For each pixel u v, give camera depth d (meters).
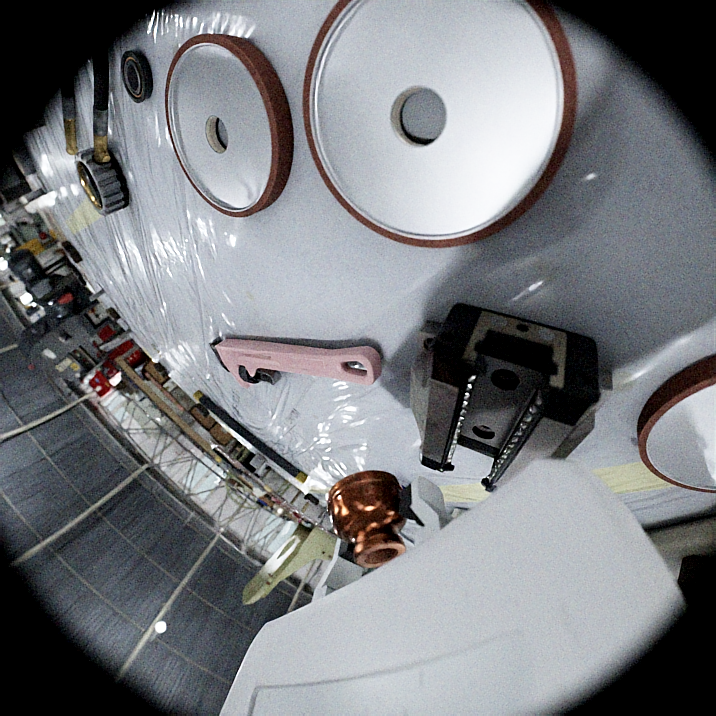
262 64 0.088
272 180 0.125
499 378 0.140
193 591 4.488
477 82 0.063
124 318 0.757
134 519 4.742
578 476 0.055
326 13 0.069
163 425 6.013
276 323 0.242
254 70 0.087
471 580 0.059
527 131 0.066
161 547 4.723
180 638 3.589
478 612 0.051
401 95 0.076
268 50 0.087
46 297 1.304
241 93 0.098
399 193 0.102
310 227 0.149
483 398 0.148
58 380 5.276
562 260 0.094
